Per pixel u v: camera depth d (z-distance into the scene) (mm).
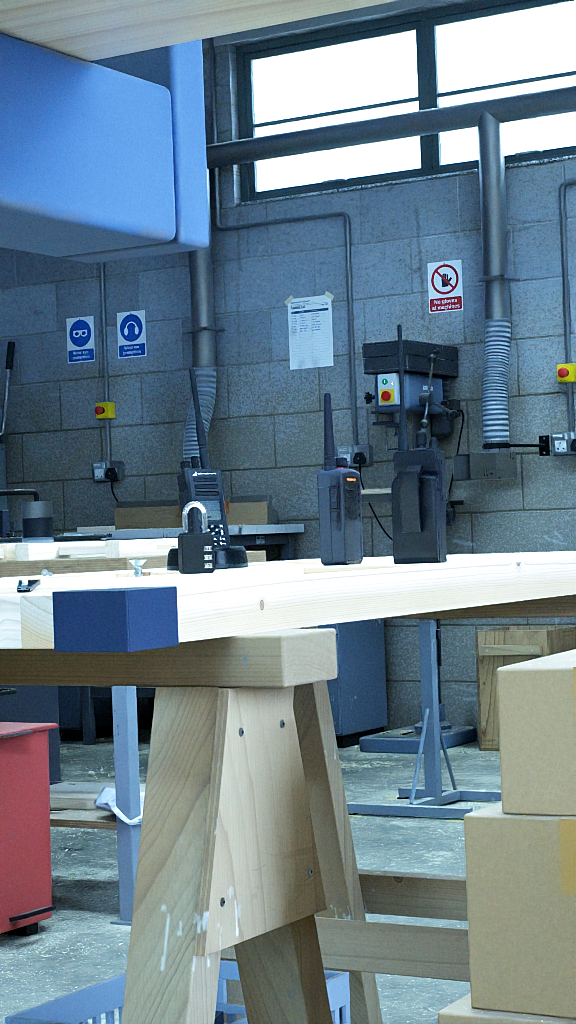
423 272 7694
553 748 1534
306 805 1746
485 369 7328
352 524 2442
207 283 8040
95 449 8531
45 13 413
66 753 7566
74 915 4267
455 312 7623
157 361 8357
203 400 8003
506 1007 1546
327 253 7919
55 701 6595
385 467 7790
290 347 8010
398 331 2350
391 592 1894
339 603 1801
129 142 465
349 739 7421
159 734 1670
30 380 8714
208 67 8209
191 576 2125
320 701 2973
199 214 491
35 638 1546
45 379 8670
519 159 7539
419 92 7770
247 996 1785
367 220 7822
